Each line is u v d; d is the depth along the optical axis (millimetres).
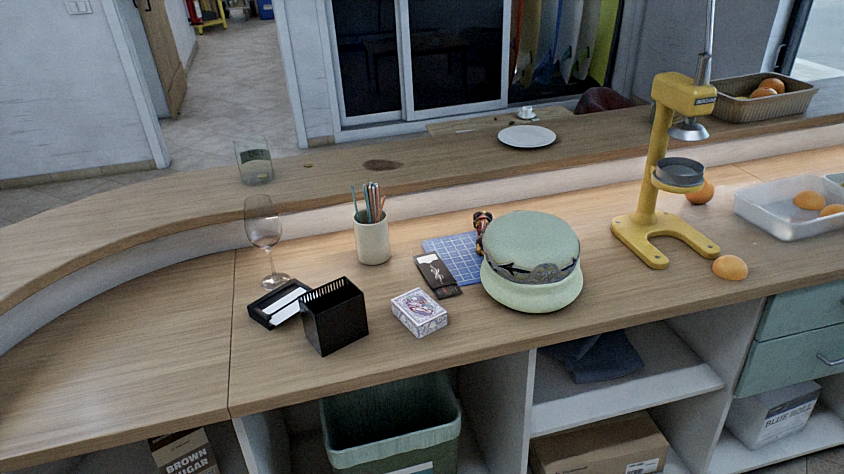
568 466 1629
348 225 1544
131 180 4005
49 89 3725
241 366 1112
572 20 4701
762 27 3486
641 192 1435
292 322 1219
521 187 1631
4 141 3813
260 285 1341
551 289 1168
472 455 1821
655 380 1526
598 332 1191
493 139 1665
